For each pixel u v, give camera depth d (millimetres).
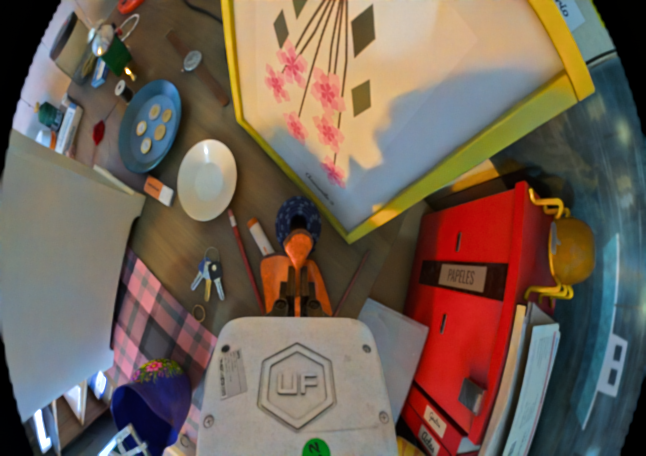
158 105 286
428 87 112
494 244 308
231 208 319
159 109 287
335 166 241
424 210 584
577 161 183
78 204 152
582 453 127
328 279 345
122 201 237
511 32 58
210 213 301
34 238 85
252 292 325
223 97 311
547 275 263
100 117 265
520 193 258
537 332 200
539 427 251
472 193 456
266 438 75
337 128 196
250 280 319
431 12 80
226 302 319
